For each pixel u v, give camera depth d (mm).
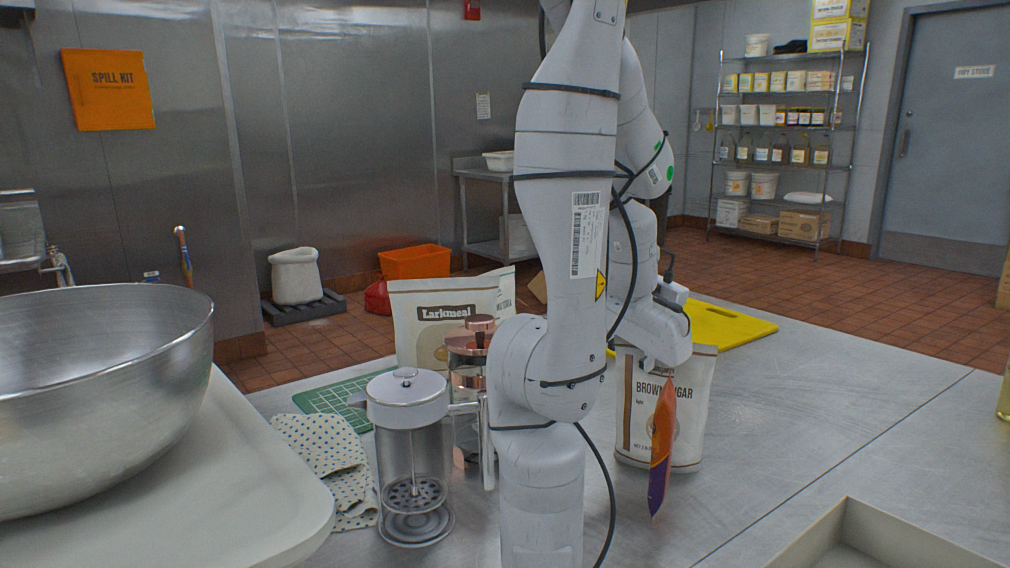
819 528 719
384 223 5076
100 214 3131
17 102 2843
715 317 1556
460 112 5259
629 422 933
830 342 1415
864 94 5486
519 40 5443
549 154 526
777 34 6015
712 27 6566
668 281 882
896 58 5228
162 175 3256
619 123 666
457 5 5013
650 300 840
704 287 4983
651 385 911
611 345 938
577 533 653
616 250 794
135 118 2972
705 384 893
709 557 758
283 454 662
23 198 2907
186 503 589
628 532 806
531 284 4780
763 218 6182
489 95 5390
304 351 3844
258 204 4445
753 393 1179
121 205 3176
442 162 5267
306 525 548
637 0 5718
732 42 6414
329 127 4624
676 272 5431
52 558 520
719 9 6461
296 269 4357
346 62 4587
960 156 5089
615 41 520
